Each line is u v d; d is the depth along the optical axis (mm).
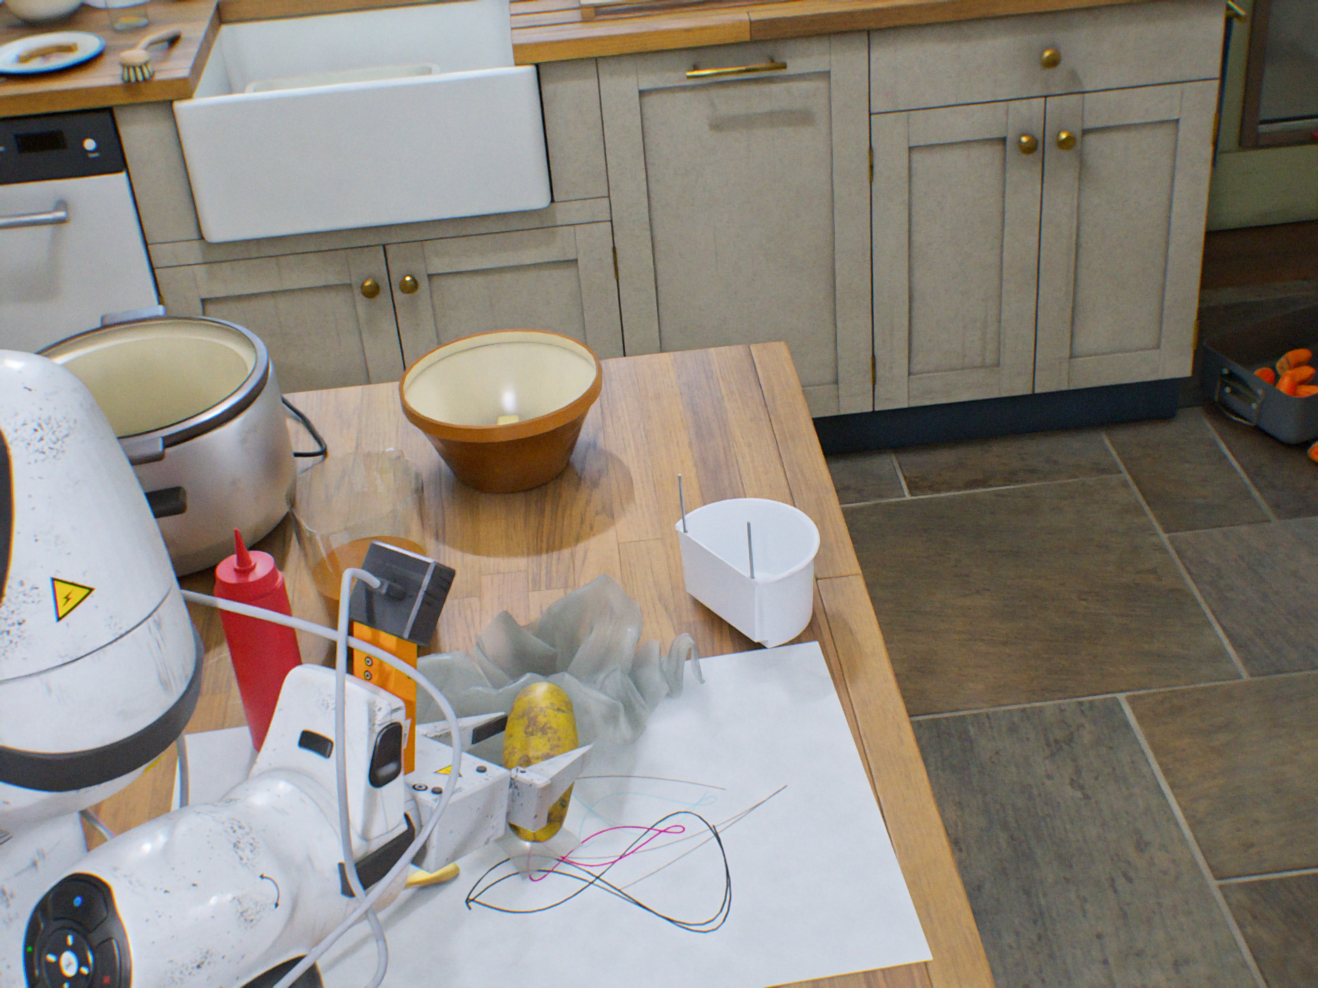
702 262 3203
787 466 1763
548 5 3087
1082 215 3225
